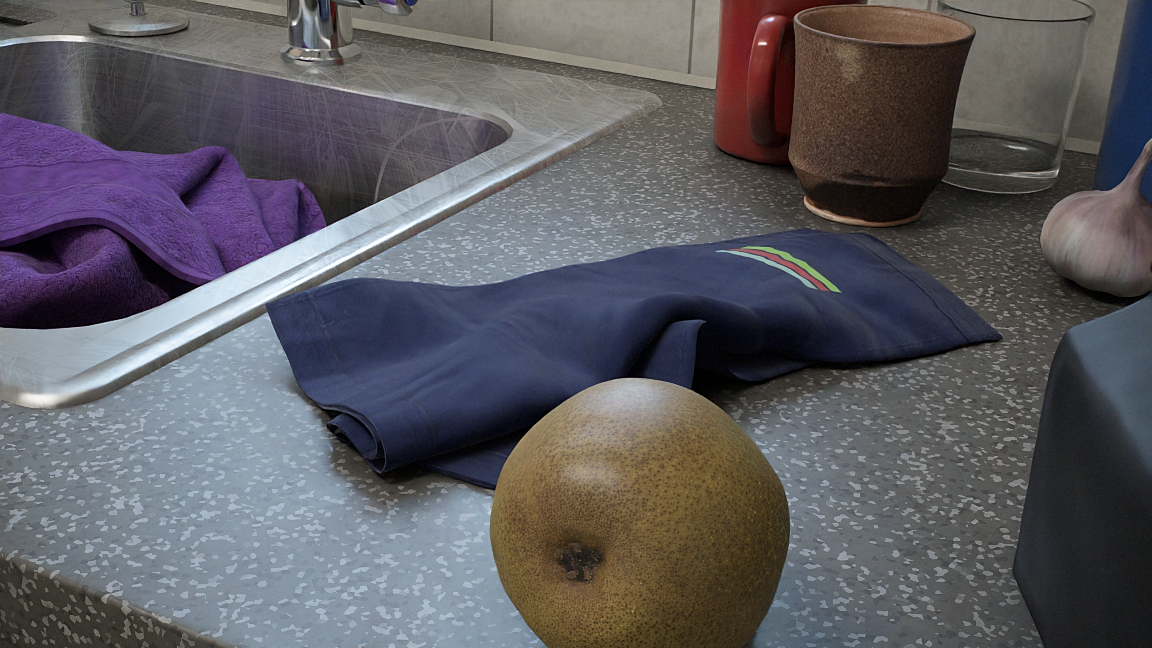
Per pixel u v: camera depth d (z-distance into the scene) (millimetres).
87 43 997
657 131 846
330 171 929
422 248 666
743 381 552
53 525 446
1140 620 336
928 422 527
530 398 498
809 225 711
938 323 591
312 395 523
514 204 724
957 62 679
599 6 960
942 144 699
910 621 415
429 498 467
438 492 471
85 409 514
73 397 517
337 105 912
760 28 739
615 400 369
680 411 367
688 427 362
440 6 1020
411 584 423
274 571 427
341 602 414
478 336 538
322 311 559
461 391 496
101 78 1002
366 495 468
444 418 482
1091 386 382
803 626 411
